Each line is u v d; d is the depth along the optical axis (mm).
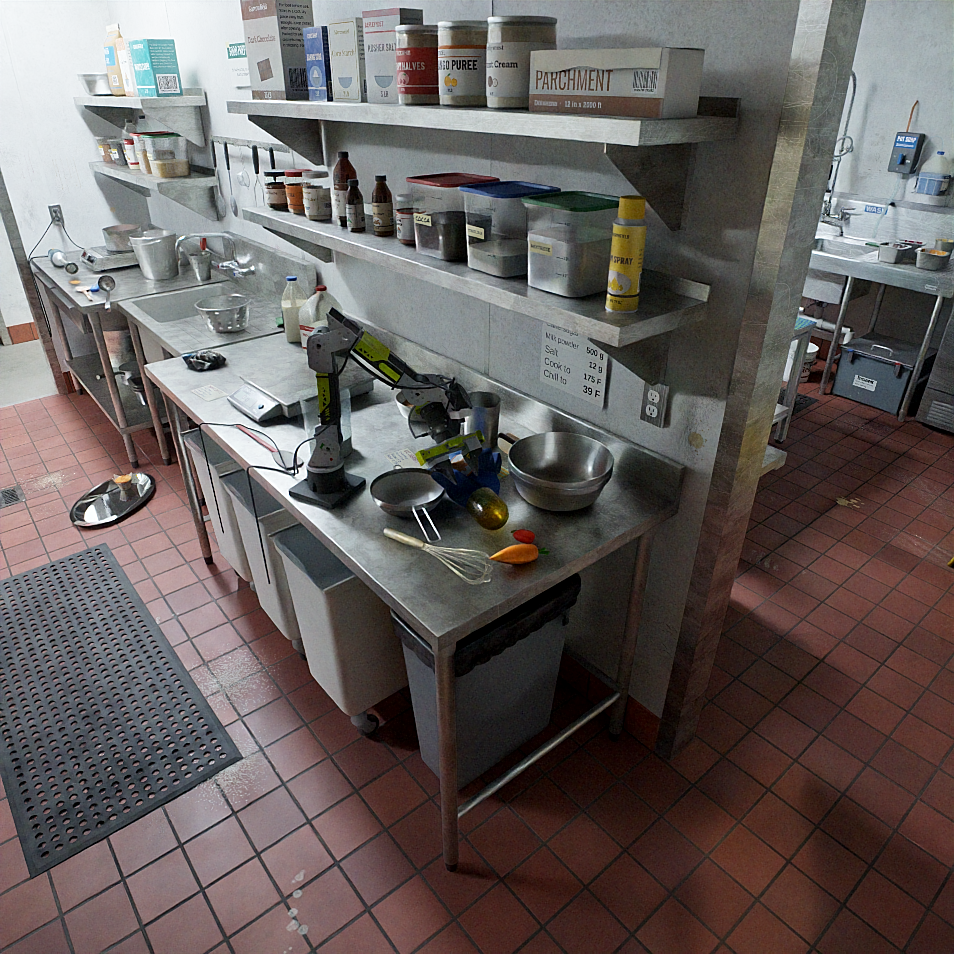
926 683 2375
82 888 1751
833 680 2394
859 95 4371
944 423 4012
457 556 1515
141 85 3153
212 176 3339
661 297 1490
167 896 1740
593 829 1917
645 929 1682
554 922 1698
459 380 2256
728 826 1921
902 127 4244
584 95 1281
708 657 1953
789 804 1979
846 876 1789
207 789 2016
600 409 1848
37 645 2514
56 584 2822
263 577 2300
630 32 1414
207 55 3017
